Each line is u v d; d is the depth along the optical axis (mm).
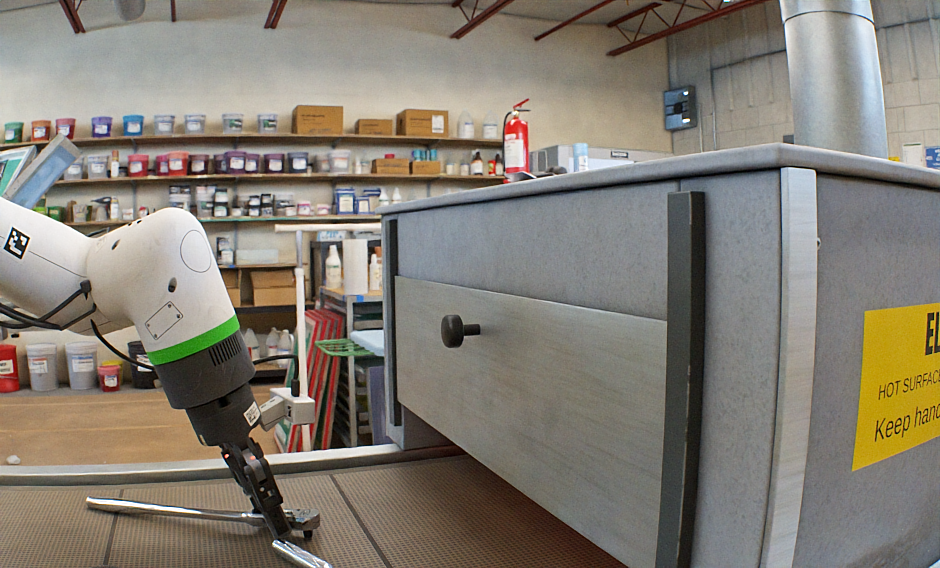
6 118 5372
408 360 986
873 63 854
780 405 357
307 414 744
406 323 988
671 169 427
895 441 410
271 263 6126
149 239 655
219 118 6097
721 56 6862
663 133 7740
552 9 6758
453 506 864
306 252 6456
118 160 5485
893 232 394
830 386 378
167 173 5766
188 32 5930
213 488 912
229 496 885
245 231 6250
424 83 6745
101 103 5702
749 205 376
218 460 997
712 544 409
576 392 555
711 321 412
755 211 372
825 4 850
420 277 943
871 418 396
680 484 423
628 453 487
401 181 6728
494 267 715
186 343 673
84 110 5650
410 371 979
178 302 666
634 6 6707
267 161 6096
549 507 602
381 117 6620
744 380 385
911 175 386
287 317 6430
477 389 750
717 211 403
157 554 691
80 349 5472
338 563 699
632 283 490
